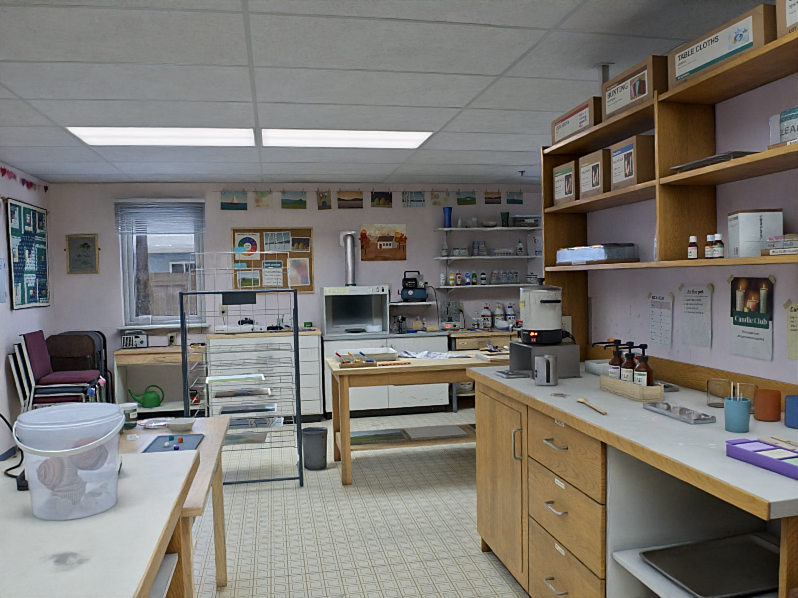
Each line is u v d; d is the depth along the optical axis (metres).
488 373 2.823
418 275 6.572
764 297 1.969
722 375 2.151
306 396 5.848
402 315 6.731
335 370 4.024
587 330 3.116
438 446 5.001
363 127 4.176
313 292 6.519
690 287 2.331
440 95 3.474
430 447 4.977
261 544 3.192
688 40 2.679
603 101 2.507
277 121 3.956
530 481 2.379
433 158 5.333
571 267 2.788
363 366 4.118
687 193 2.150
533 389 2.399
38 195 5.696
